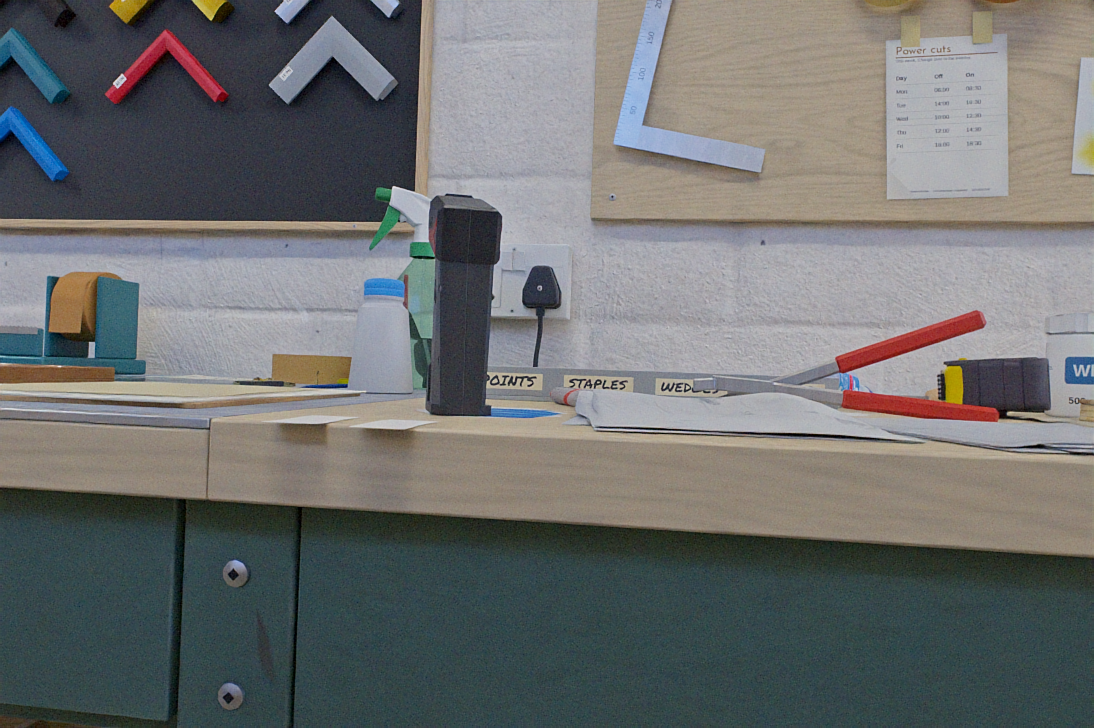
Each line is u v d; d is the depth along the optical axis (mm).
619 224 1090
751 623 345
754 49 1048
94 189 1187
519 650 360
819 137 1034
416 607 367
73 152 1193
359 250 1147
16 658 397
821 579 341
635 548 353
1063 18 993
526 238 1110
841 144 1029
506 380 684
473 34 1130
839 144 1030
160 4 1176
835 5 1033
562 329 1101
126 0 1156
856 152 1027
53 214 1196
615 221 1091
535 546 360
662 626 351
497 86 1120
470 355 431
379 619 370
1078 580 326
